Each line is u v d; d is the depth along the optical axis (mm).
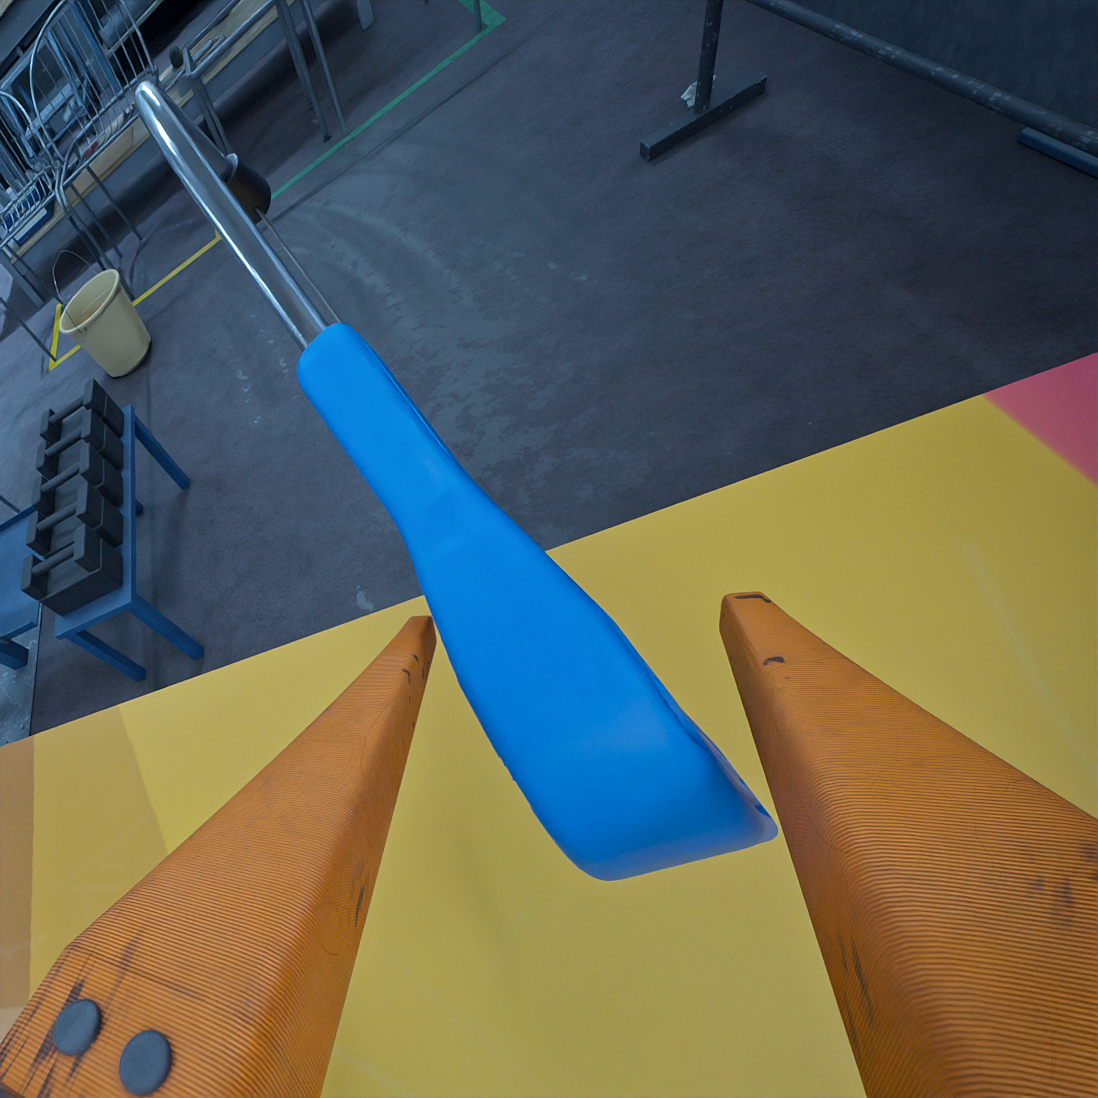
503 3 1764
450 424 1229
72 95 4140
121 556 1198
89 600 1194
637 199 1193
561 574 72
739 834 62
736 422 913
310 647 357
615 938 222
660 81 1286
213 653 1347
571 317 1167
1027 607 196
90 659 1598
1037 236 793
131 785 394
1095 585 190
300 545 1331
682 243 1094
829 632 223
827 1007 186
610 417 1035
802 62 1106
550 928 234
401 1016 251
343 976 57
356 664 334
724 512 260
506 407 1167
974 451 220
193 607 1449
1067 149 801
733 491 261
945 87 720
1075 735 180
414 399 1316
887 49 773
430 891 264
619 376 1057
